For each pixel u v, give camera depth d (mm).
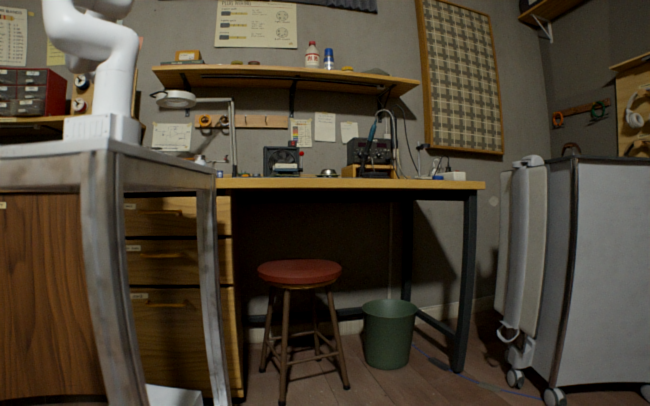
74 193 810
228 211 923
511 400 921
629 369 808
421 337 1567
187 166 574
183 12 1399
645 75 1291
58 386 804
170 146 1425
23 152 310
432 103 1666
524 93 1906
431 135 1656
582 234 808
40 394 791
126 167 363
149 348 877
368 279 1679
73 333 816
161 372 887
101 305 326
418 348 1443
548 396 846
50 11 416
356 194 1569
